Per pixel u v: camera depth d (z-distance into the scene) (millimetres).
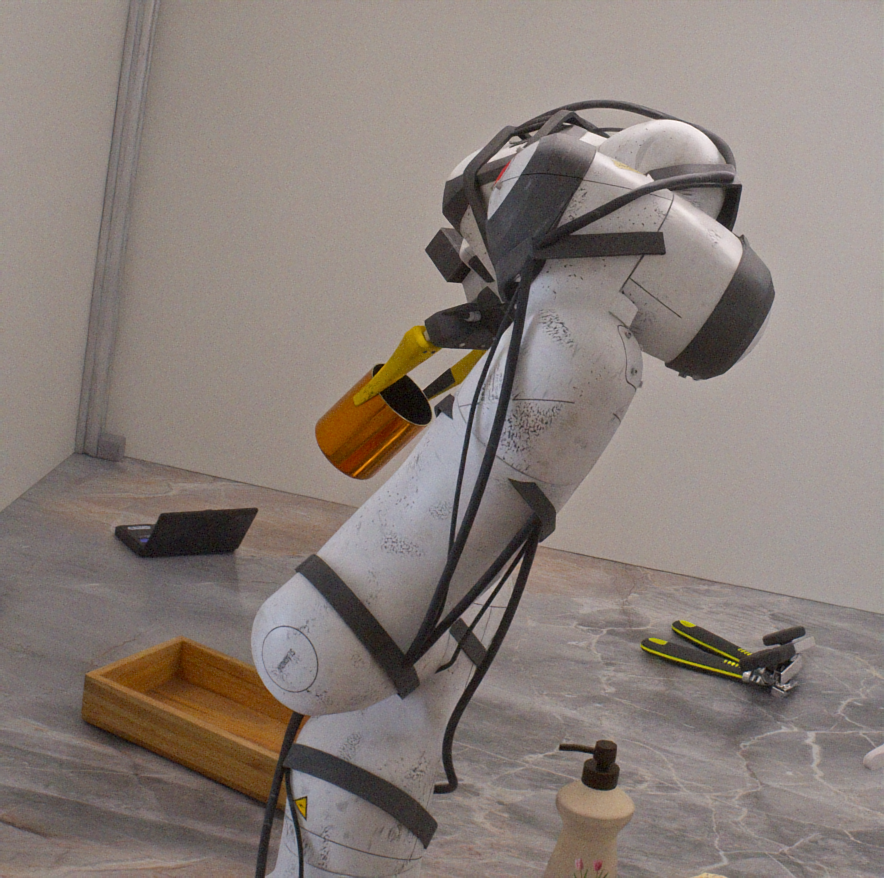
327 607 1551
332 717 1681
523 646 2503
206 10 2773
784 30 2688
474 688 1620
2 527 2565
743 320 1585
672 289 1573
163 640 2341
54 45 2510
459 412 1562
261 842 1637
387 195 2782
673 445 2789
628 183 1589
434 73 2750
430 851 1991
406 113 2762
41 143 2528
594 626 2598
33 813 1921
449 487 1559
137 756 2068
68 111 2601
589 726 2320
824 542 2786
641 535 2814
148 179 2818
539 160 1580
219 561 2590
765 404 2766
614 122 2732
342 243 2800
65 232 2672
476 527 1560
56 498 2690
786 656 2438
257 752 2015
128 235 2830
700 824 2136
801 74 2694
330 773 1635
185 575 2529
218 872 1883
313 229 2802
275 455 2858
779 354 2754
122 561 2535
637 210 1577
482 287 2160
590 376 1521
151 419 2871
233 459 2866
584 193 1573
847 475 2768
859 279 2726
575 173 1575
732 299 1582
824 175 2711
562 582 2721
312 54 2765
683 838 2101
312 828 1646
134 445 2880
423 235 2785
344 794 1632
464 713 2299
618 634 2586
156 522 2520
